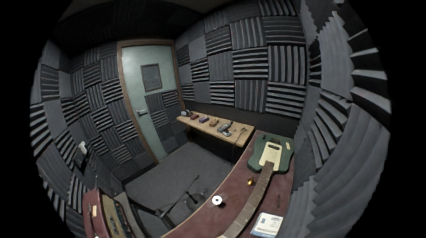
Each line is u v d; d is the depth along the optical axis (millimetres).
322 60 157
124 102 837
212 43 791
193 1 398
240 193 325
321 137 202
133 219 174
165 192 903
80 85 283
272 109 681
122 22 291
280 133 699
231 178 411
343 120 73
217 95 1002
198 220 222
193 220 221
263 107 723
